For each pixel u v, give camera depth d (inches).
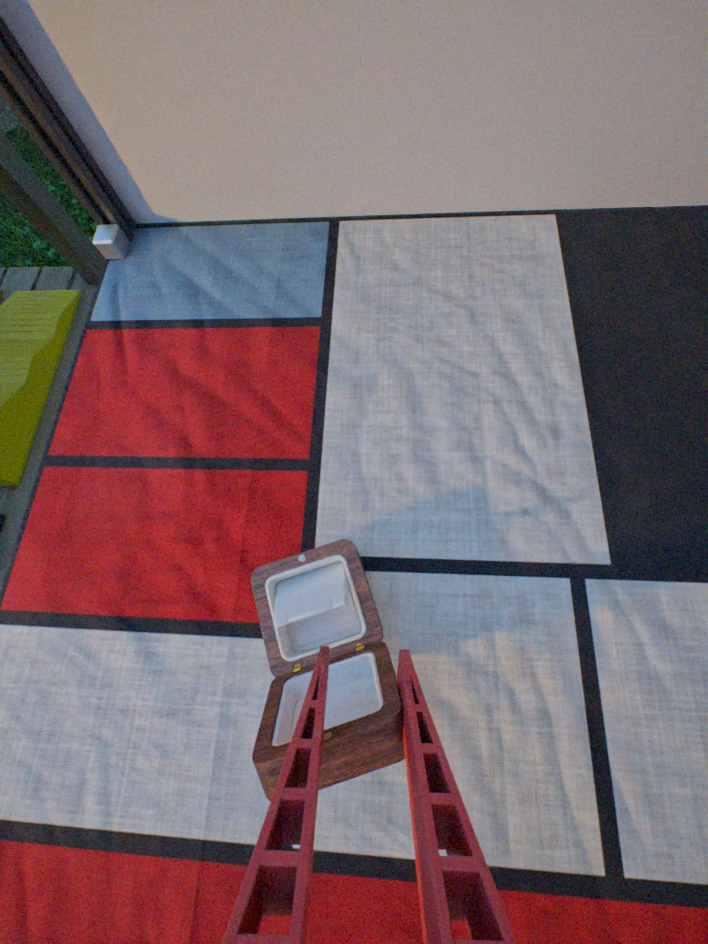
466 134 10.56
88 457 10.77
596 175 11.40
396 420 10.49
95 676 8.96
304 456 10.34
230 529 9.85
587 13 8.31
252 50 9.11
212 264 12.71
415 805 4.67
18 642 9.32
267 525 9.81
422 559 9.29
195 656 8.95
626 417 10.07
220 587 9.41
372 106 10.05
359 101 9.96
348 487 9.99
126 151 11.31
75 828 8.04
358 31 8.73
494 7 8.29
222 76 9.59
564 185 11.71
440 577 9.14
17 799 8.28
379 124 10.43
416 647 8.70
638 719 7.98
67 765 8.42
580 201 12.15
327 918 7.32
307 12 8.48
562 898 7.18
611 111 9.93
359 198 12.36
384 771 8.00
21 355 37.89
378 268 12.18
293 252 12.63
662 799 7.54
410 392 10.73
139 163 11.61
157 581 9.55
